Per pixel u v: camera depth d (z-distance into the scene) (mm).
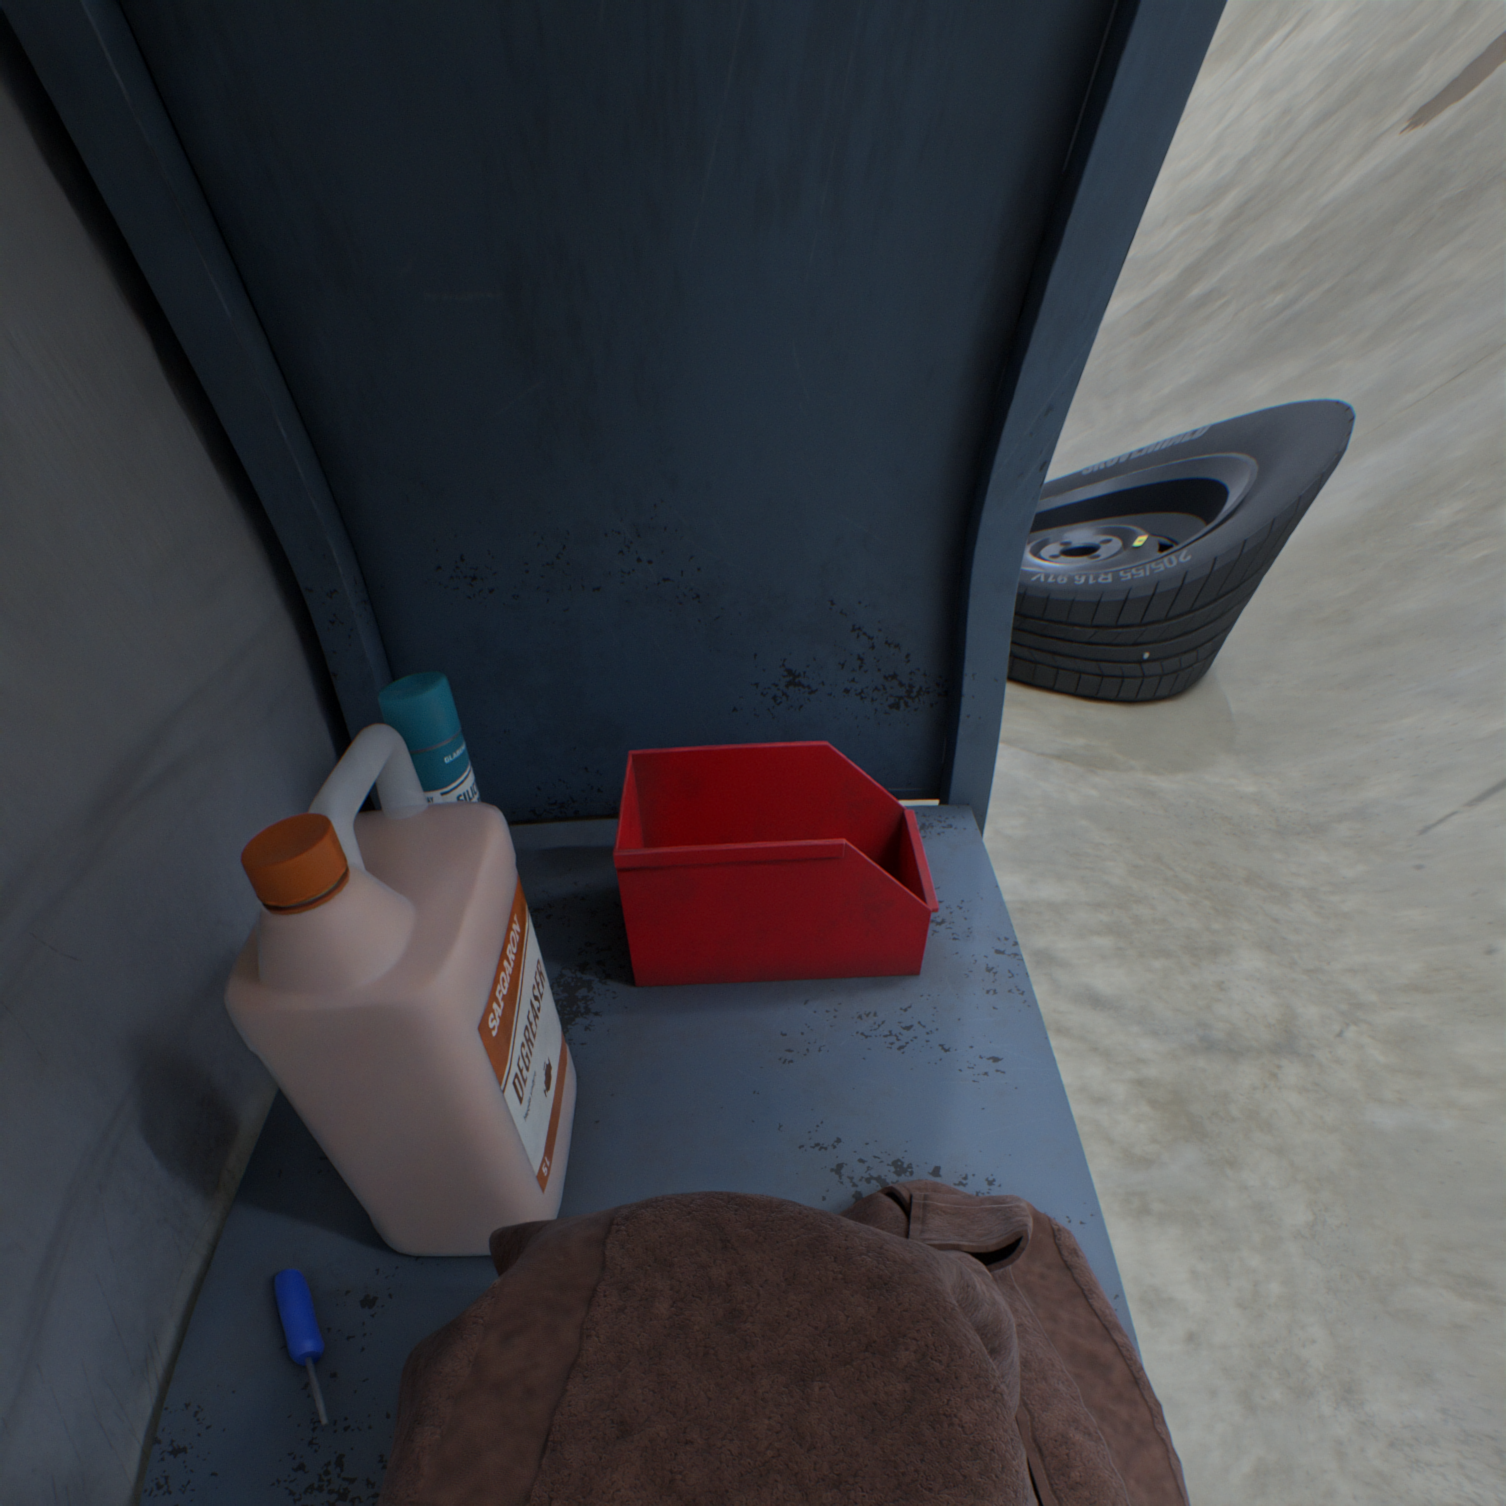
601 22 519
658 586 682
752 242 538
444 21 525
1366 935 944
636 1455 277
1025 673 1353
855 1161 573
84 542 482
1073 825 1095
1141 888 1008
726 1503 266
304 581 630
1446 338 1891
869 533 627
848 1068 623
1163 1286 695
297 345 581
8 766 411
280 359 586
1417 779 1125
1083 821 1101
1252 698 1342
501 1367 298
